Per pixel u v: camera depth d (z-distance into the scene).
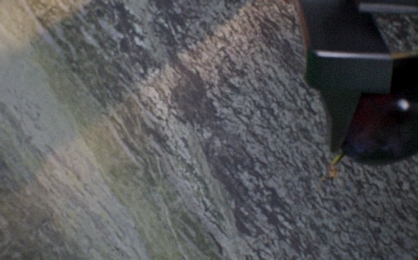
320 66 0.157
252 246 0.586
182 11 0.626
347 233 0.586
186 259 0.586
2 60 0.623
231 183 0.596
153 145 0.605
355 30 0.170
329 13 0.182
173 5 0.627
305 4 0.188
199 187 0.597
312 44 0.160
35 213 0.598
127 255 0.589
